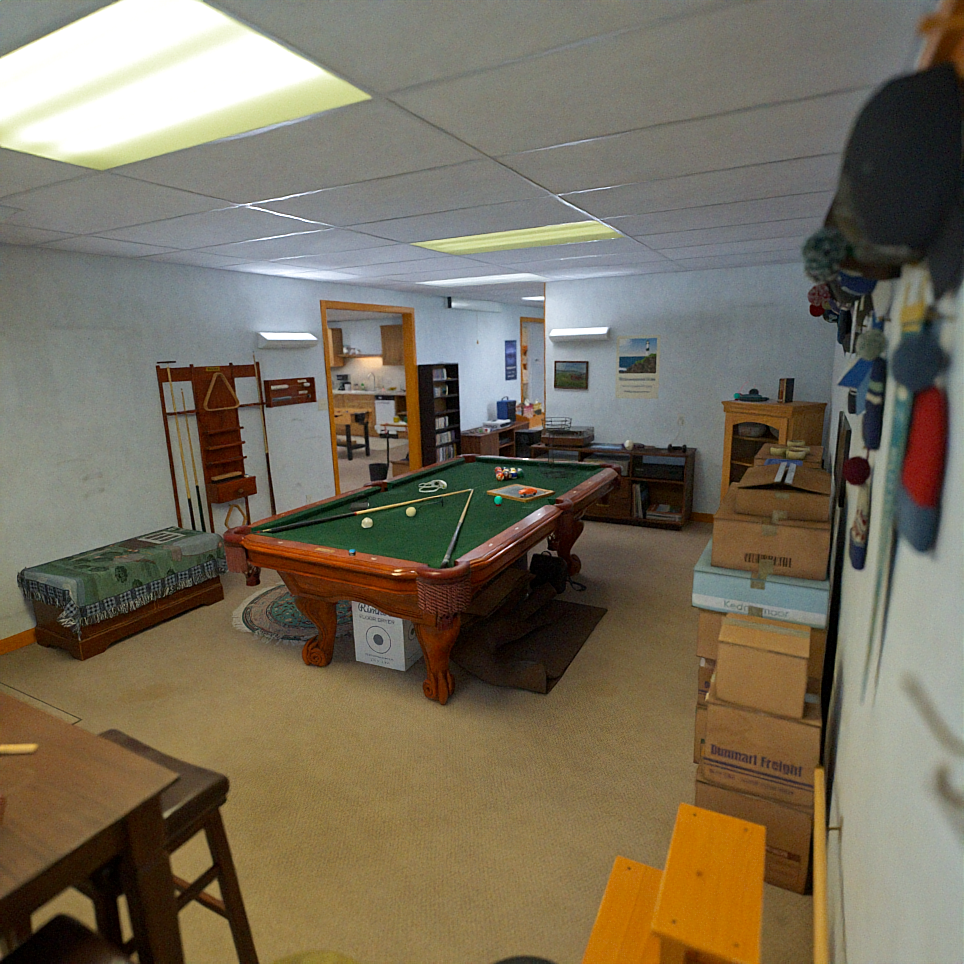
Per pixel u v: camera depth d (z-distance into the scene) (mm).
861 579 1567
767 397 4940
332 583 2975
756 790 1875
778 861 1878
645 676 3122
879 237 794
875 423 1413
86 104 1564
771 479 2281
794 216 3183
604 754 2534
